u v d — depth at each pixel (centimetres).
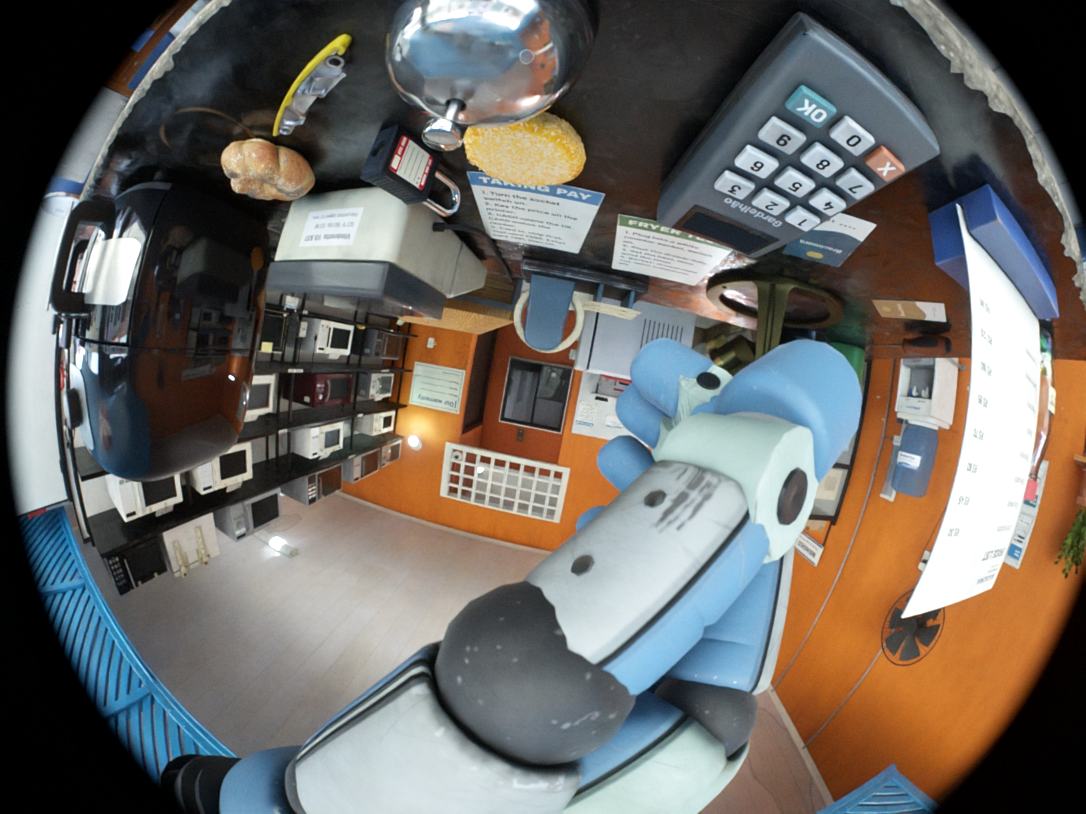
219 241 21.2
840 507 204.5
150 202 10.8
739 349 34.4
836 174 9.4
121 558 53.4
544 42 6.7
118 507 63.3
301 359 266.4
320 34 6.4
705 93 10.4
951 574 7.9
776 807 72.8
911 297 19.5
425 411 425.9
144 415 15.5
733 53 7.5
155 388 16.5
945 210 8.0
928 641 68.4
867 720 84.7
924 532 115.3
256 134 12.9
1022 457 6.5
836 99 5.9
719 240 18.9
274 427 202.4
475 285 45.0
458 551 390.5
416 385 423.3
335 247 23.8
